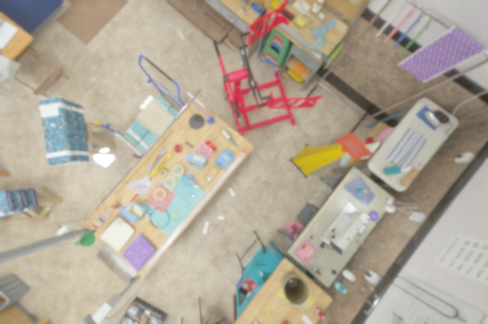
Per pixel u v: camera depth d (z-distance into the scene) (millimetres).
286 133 2944
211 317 2681
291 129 2951
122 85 3007
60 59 3042
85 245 1583
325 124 2961
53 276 2728
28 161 2884
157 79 3020
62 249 2763
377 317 1626
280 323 1952
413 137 2049
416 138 2057
